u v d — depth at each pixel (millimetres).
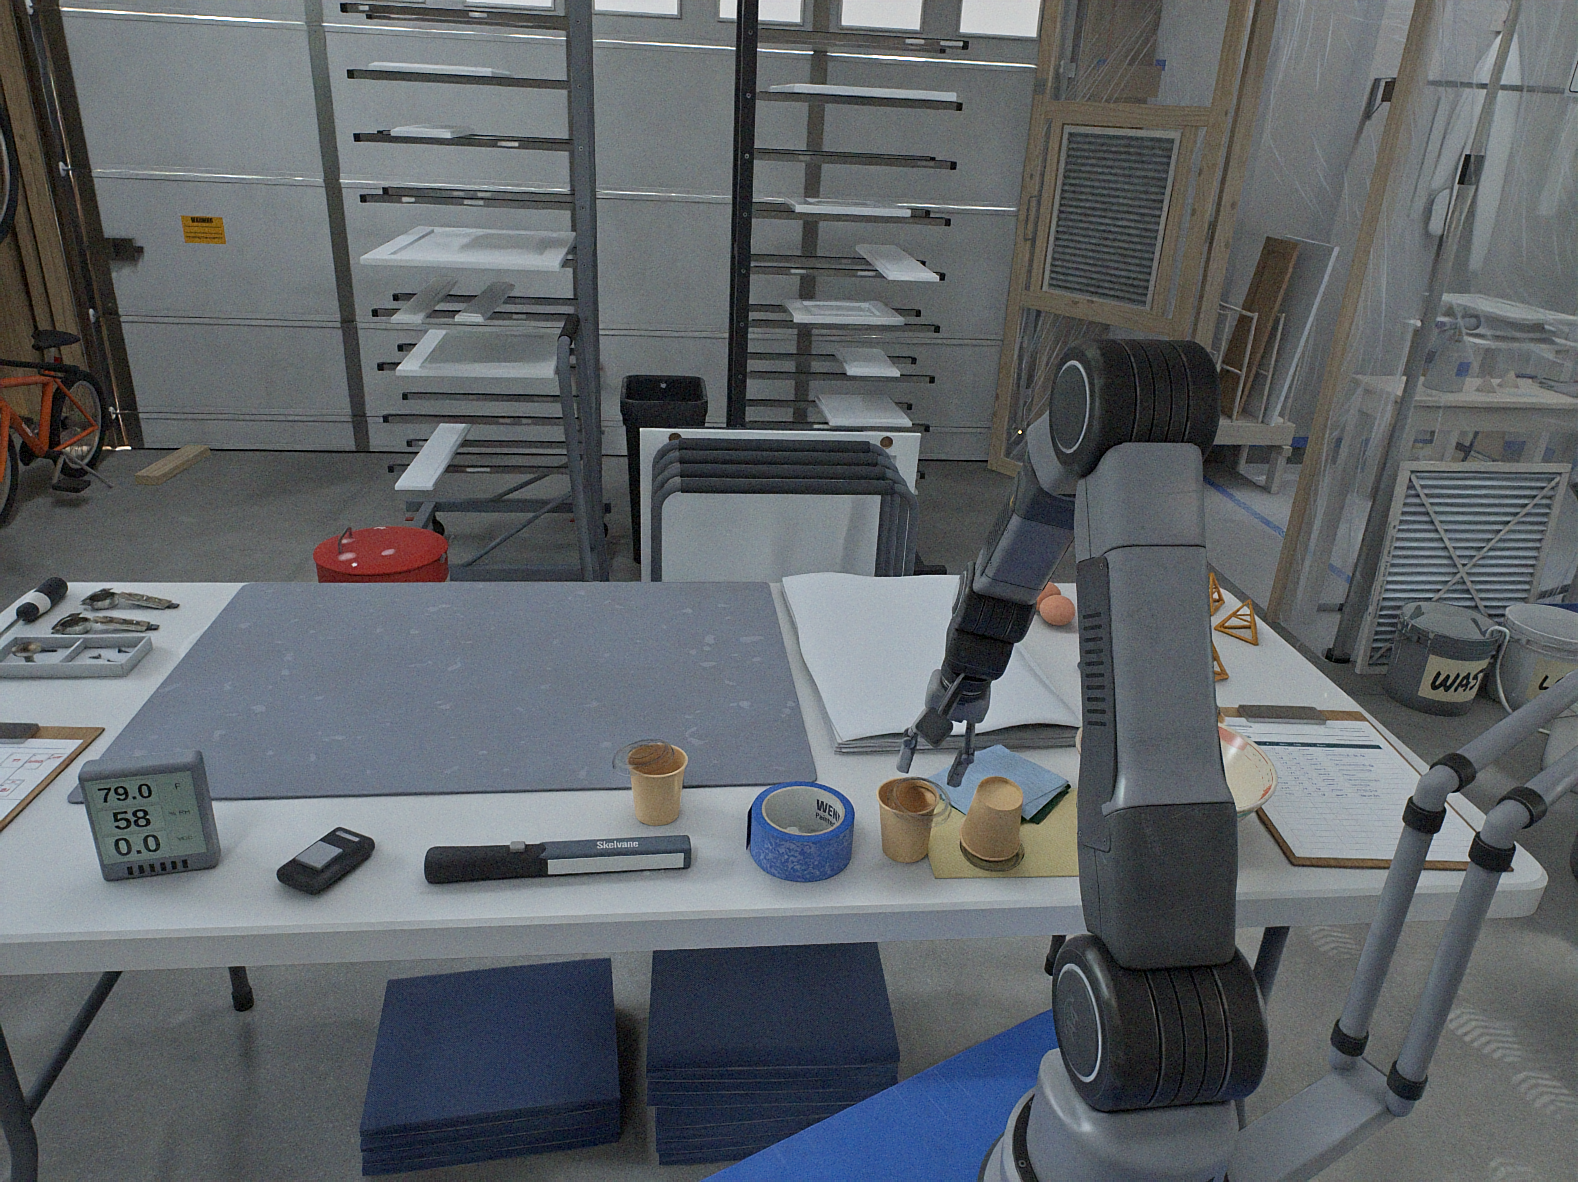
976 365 4732
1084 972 627
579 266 3038
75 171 4037
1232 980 612
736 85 3134
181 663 1377
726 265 4450
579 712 1315
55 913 966
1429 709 2960
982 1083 1016
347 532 2735
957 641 922
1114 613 623
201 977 1890
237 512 3909
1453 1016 1949
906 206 4429
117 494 4016
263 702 1301
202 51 3952
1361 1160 1666
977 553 3892
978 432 4852
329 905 992
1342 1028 795
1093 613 645
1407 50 2834
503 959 1964
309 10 3931
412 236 3183
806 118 4260
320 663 1394
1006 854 1090
